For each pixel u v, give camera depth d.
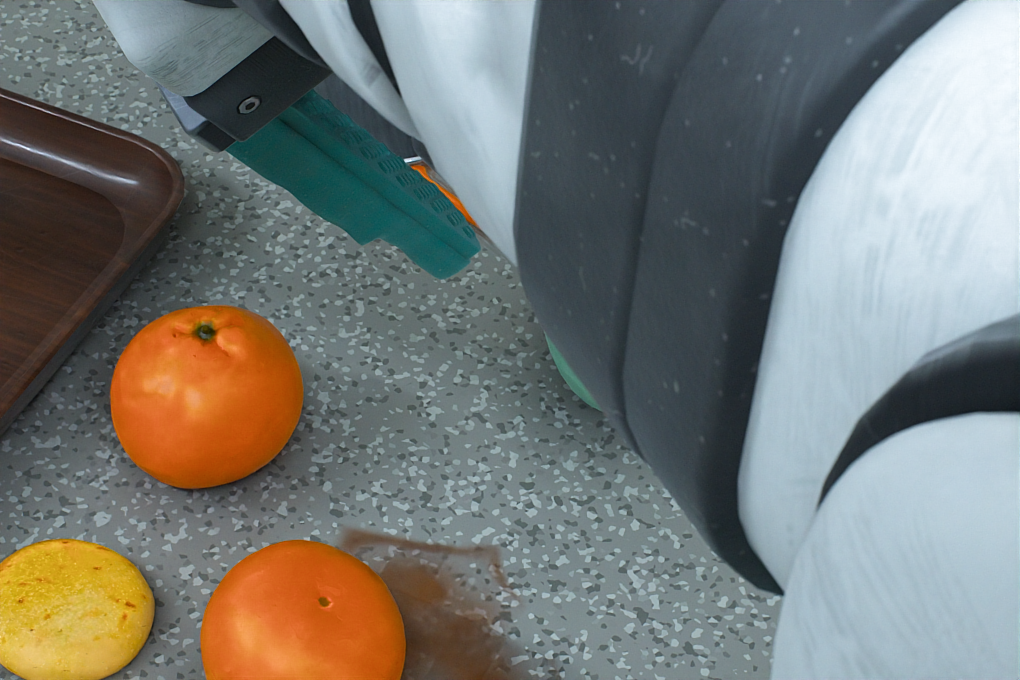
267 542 0.847
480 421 0.891
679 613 0.837
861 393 0.149
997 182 0.140
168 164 0.940
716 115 0.153
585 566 0.848
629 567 0.849
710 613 0.838
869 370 0.148
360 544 0.848
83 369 0.896
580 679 0.816
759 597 0.844
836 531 0.135
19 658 0.799
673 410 0.166
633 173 0.161
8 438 0.872
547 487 0.871
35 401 0.884
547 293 0.178
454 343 0.916
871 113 0.147
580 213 0.169
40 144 0.961
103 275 0.920
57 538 0.843
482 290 0.936
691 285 0.159
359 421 0.887
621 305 0.168
